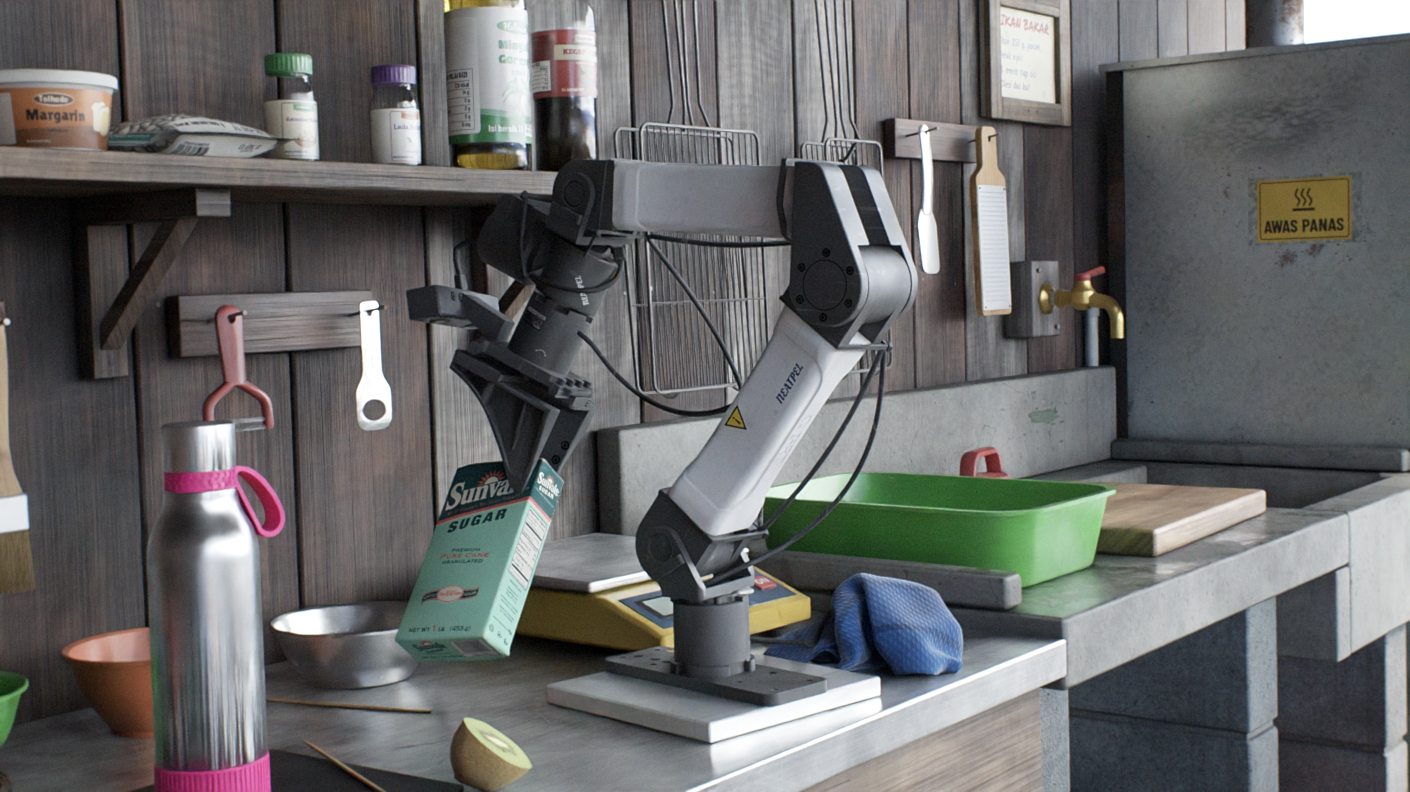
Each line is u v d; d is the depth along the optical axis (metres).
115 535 1.497
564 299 1.456
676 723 1.318
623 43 2.010
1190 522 2.028
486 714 1.403
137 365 1.512
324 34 1.665
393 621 1.610
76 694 1.470
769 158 2.239
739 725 1.312
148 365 1.519
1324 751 2.653
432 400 1.784
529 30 1.887
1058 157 2.880
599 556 1.736
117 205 1.413
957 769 1.490
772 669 1.418
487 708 1.423
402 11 1.743
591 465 1.976
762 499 1.407
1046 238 2.850
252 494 1.607
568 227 1.432
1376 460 2.670
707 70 2.133
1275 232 2.806
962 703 1.471
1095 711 2.287
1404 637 2.656
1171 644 2.212
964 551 1.768
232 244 1.586
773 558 1.825
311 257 1.656
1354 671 2.617
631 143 2.032
